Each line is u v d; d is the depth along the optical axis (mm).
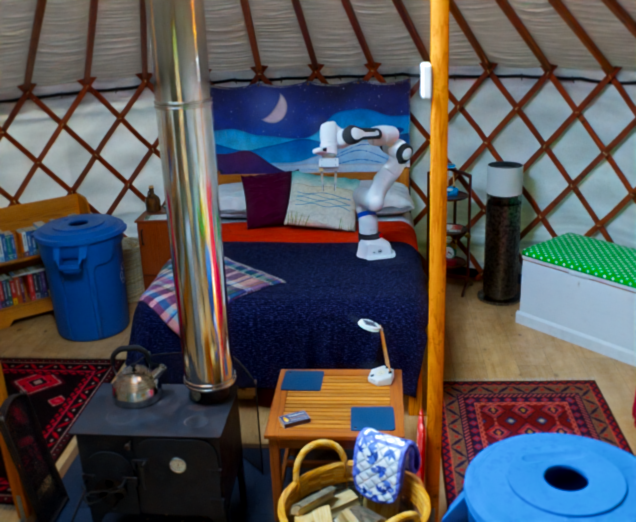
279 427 2974
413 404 3819
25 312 5146
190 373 2848
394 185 5201
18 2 3875
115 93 5335
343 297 3764
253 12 4508
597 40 4241
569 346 4499
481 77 5091
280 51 5148
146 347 3822
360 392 3210
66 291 4703
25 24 4147
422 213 5583
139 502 2817
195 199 2603
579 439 2289
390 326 3683
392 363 3740
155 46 2447
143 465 2701
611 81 4631
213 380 2840
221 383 2857
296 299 3775
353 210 4874
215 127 5473
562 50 4518
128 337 4885
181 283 2721
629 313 4186
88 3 4100
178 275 2718
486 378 4178
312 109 5359
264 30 4777
